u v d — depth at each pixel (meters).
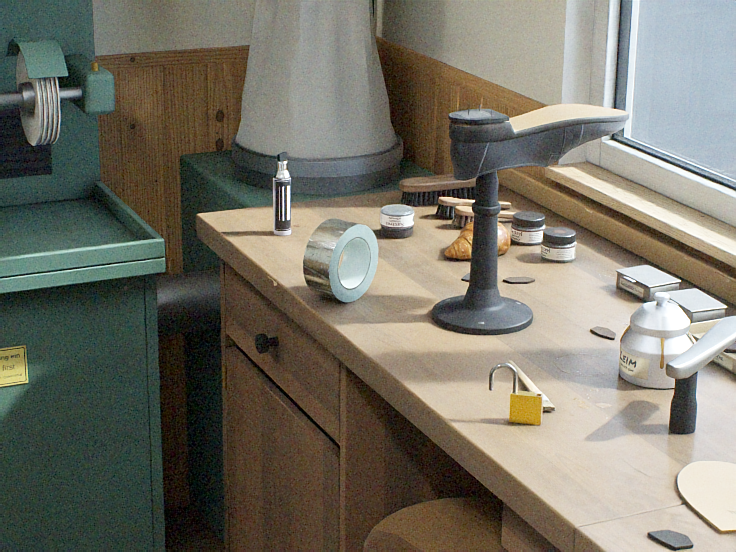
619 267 2.591
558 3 2.857
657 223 2.605
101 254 2.846
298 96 3.093
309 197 3.102
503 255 2.643
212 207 3.242
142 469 3.078
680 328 2.100
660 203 2.687
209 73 3.446
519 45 3.003
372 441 2.458
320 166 3.104
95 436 3.016
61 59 2.892
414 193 2.906
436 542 2.247
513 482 1.862
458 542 2.251
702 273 2.488
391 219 2.712
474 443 1.947
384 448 2.471
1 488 2.968
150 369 3.021
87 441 3.012
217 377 3.354
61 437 2.987
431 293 2.461
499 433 1.974
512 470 1.875
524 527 1.958
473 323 2.302
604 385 2.122
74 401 2.976
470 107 3.215
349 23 3.103
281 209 2.717
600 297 2.452
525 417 1.998
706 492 1.816
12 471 2.967
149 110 3.414
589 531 1.734
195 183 3.325
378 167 3.158
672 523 1.754
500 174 3.047
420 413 2.076
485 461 1.921
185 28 3.392
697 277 2.501
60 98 2.975
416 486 2.519
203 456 3.519
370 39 3.121
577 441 1.954
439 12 3.287
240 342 2.839
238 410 2.898
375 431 2.455
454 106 3.278
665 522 1.756
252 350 2.784
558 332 2.307
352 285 2.424
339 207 2.898
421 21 3.368
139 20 3.345
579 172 2.871
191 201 3.366
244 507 2.937
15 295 2.866
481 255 2.313
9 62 3.108
